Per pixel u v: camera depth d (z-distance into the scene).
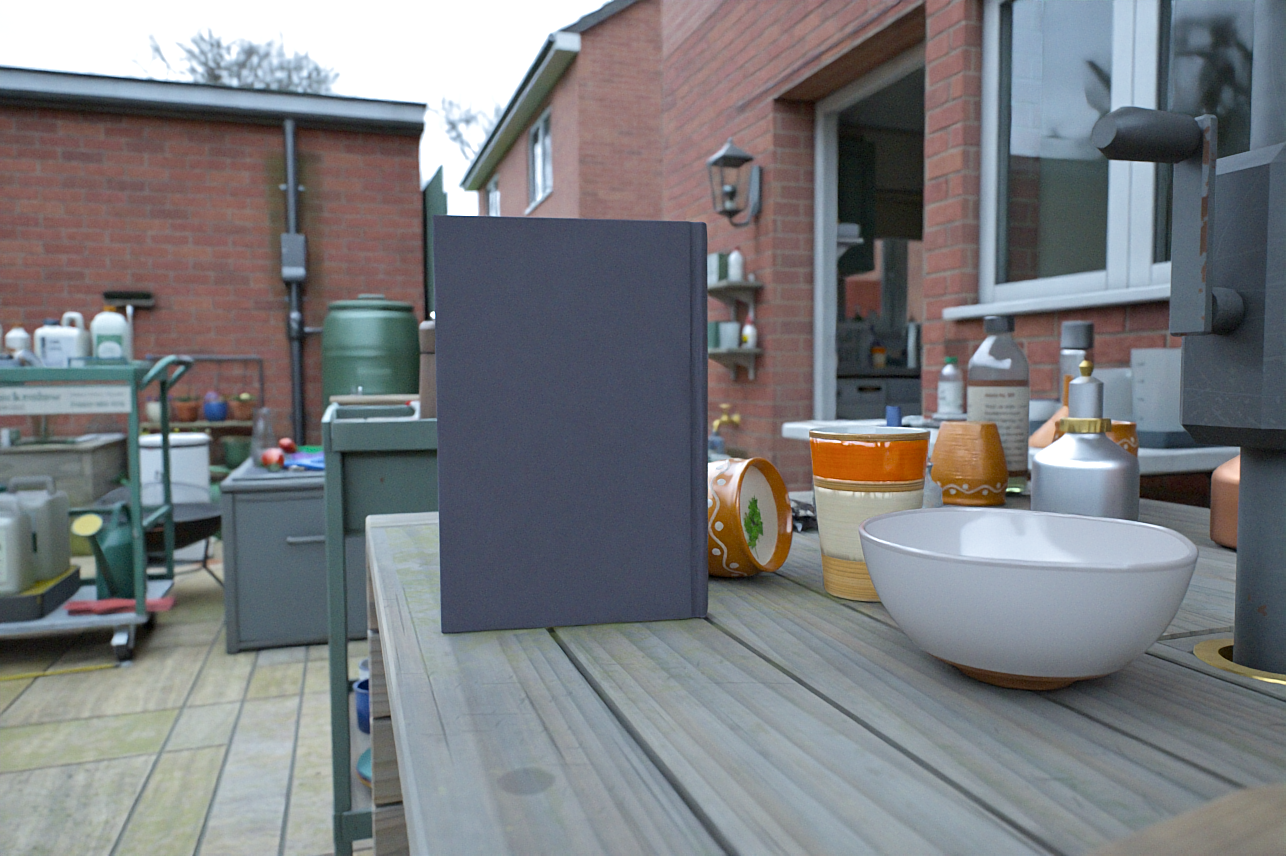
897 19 3.003
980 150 2.715
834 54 3.371
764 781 0.318
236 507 2.787
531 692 0.407
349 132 5.371
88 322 4.990
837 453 0.554
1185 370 0.438
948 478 0.967
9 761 2.033
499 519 0.500
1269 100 0.421
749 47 4.055
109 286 5.013
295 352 5.248
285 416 5.342
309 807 1.809
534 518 0.504
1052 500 0.835
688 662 0.449
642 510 0.516
